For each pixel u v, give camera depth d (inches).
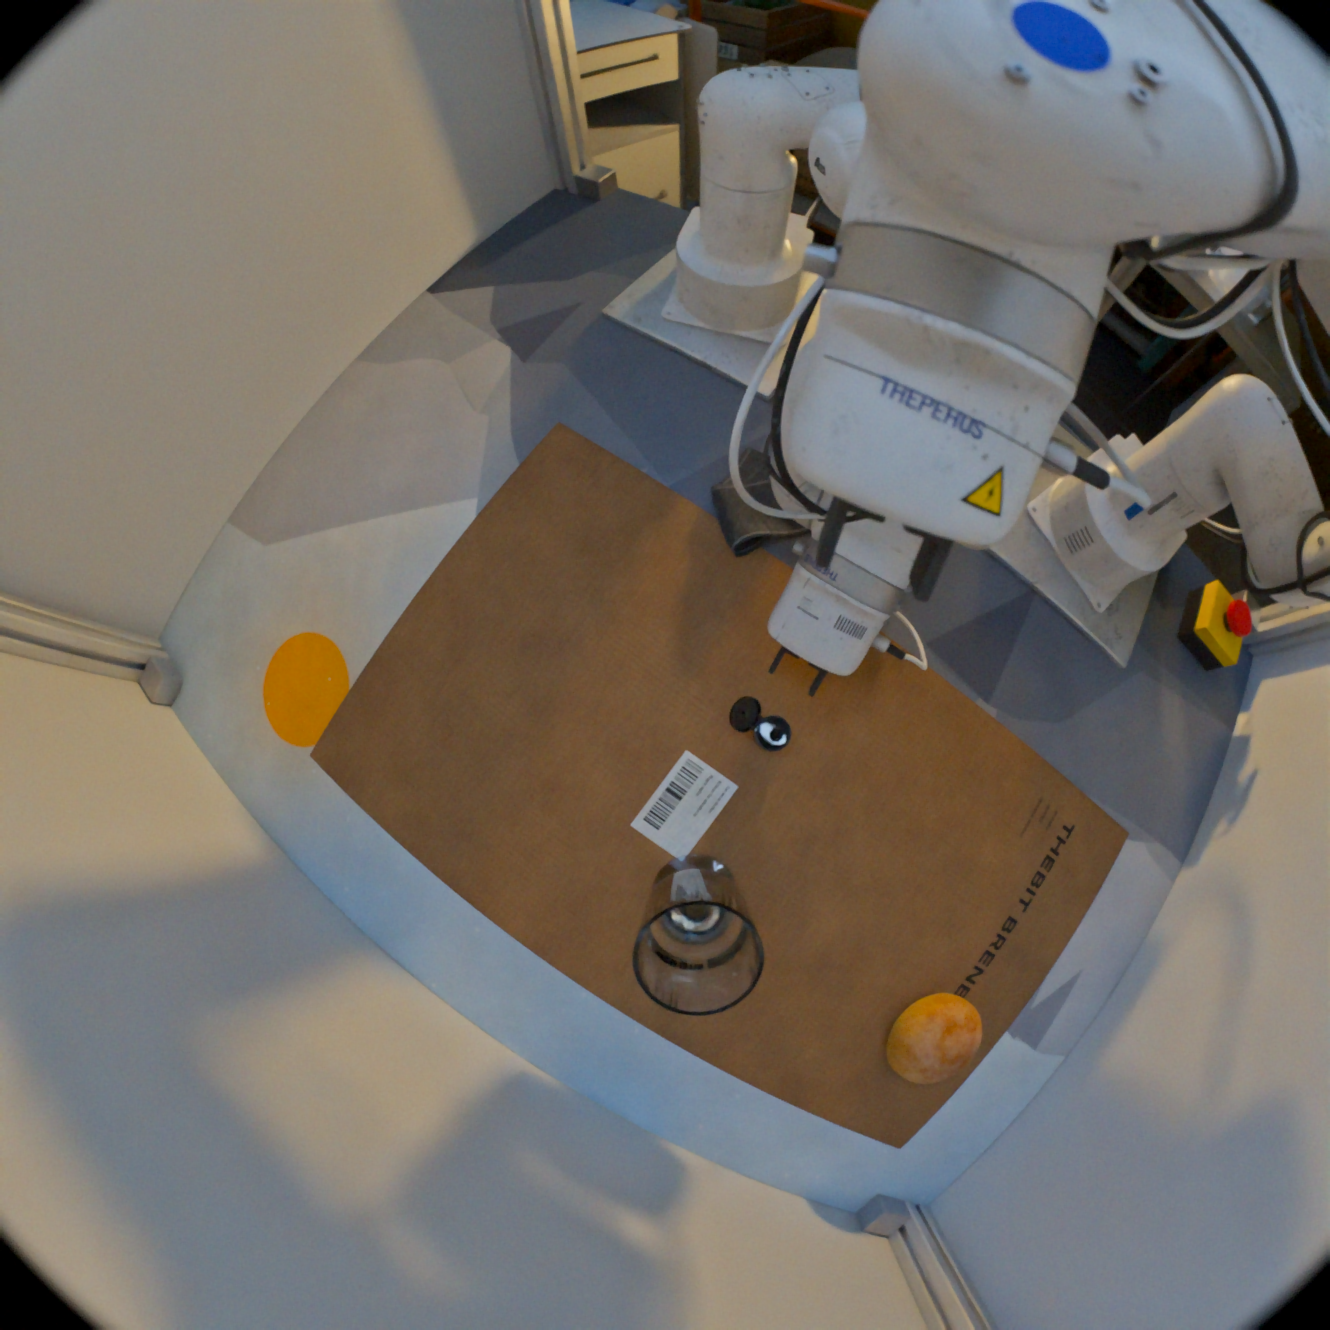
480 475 20.50
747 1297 8.90
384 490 20.53
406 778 18.63
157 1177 3.75
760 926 17.70
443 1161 9.99
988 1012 16.84
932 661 19.13
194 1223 3.44
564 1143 13.54
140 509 15.58
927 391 5.01
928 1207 15.13
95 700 14.35
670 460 20.42
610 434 20.64
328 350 19.96
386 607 19.76
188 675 19.53
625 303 21.20
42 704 11.11
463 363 21.41
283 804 18.65
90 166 4.68
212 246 11.41
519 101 16.69
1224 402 9.74
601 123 34.02
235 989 10.50
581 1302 7.02
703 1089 16.84
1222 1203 4.40
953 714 18.67
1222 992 11.14
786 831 18.19
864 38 2.29
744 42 39.59
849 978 17.31
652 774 18.56
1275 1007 8.33
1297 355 22.70
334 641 19.60
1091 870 17.57
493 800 18.49
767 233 16.20
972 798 18.20
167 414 14.44
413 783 18.60
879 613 15.32
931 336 4.59
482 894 17.98
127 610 17.23
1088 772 18.34
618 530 19.86
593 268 22.15
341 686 19.33
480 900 17.95
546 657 19.20
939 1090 16.33
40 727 10.40
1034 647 19.14
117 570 15.78
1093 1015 16.62
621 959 17.59
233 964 11.26
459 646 19.32
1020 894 17.56
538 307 21.81
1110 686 18.83
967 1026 15.11
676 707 18.88
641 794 18.46
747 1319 7.85
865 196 4.31
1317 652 14.01
